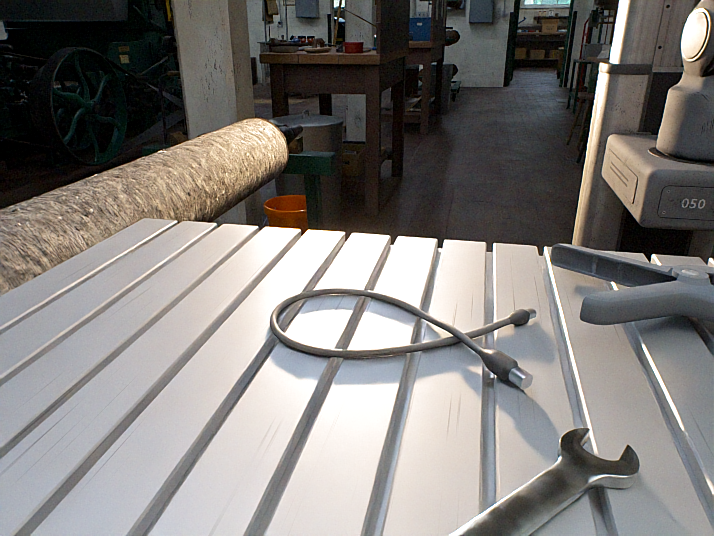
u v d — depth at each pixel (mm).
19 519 293
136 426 361
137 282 572
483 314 499
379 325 482
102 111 4657
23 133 4127
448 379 407
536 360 430
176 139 2013
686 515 294
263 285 558
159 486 313
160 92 2495
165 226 726
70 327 482
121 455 336
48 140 3895
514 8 9863
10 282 735
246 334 468
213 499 304
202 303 522
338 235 692
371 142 3069
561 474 308
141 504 302
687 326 478
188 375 413
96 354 441
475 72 10230
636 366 422
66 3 5375
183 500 304
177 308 512
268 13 8562
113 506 300
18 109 4217
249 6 10650
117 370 420
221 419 382
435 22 5430
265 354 456
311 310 508
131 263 612
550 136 5573
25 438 351
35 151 4426
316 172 1941
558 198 3549
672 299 456
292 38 8709
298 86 3053
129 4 5617
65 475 321
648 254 1037
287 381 406
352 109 5176
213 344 454
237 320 491
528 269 592
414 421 364
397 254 633
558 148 5018
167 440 348
